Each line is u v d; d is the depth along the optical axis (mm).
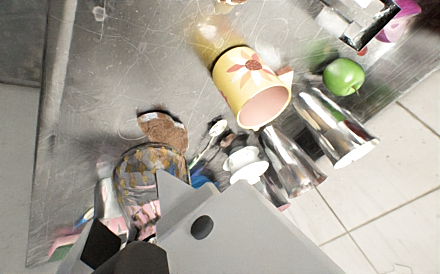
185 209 74
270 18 330
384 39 399
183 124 439
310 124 501
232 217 53
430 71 472
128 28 260
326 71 466
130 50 282
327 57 460
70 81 281
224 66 331
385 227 532
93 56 269
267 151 575
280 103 348
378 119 552
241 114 359
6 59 1013
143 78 321
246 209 53
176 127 410
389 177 530
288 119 605
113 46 269
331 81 458
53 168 388
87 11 231
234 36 328
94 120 343
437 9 468
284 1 317
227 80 323
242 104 296
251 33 337
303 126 671
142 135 415
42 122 305
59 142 349
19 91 1101
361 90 569
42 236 555
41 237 557
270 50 380
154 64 311
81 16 233
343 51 466
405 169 508
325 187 643
